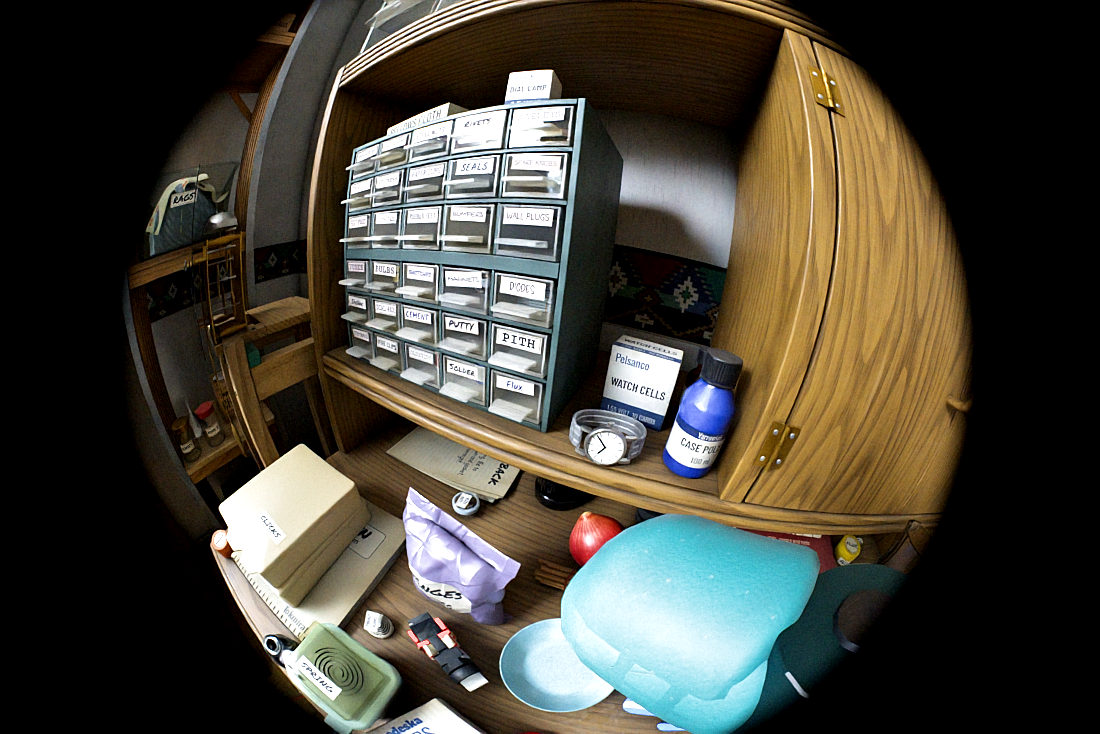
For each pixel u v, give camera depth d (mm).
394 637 177
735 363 186
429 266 311
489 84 283
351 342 349
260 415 283
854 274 107
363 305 312
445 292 268
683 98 247
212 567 328
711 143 327
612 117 370
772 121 144
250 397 264
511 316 255
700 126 322
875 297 101
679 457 217
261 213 603
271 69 228
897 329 94
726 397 195
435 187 278
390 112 309
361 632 167
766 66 110
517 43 181
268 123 283
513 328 294
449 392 301
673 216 396
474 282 244
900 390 100
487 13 125
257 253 647
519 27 151
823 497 151
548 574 274
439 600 203
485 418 277
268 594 138
